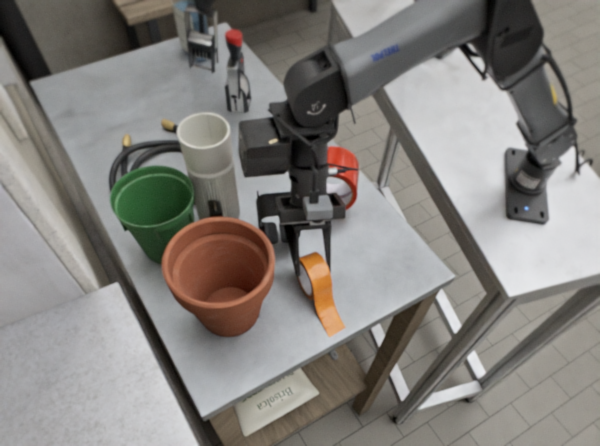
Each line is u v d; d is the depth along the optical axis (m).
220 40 1.054
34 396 0.510
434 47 0.503
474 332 0.849
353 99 0.530
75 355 0.540
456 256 1.778
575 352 1.591
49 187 0.856
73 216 1.075
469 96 0.952
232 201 0.752
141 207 0.738
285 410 1.179
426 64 1.001
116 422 0.504
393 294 0.735
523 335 1.619
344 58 0.503
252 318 0.656
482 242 0.769
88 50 2.156
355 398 1.409
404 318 0.882
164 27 2.255
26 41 1.895
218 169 0.672
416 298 0.735
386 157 1.626
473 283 1.719
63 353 0.540
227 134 0.645
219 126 0.678
